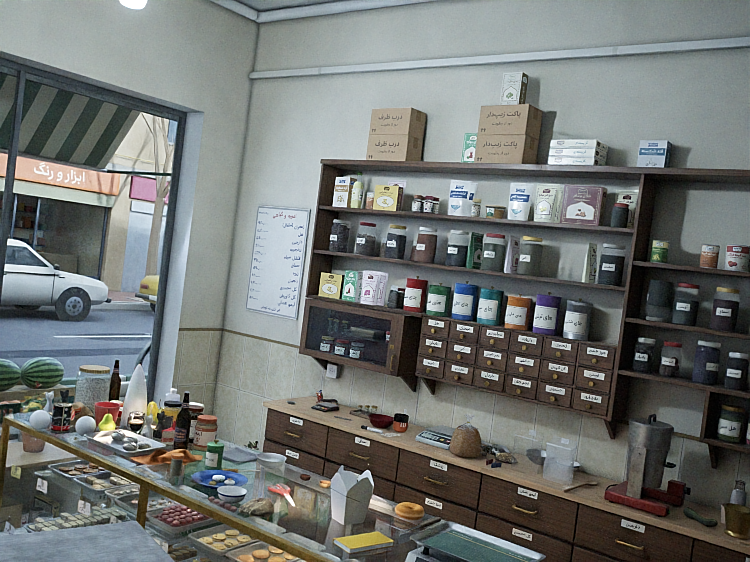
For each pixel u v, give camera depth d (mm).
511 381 3876
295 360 5036
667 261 3630
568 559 3395
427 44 4531
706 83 3565
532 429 4000
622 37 3819
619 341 3538
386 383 4582
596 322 3823
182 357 5213
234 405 5362
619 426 3726
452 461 3761
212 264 5330
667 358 3465
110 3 4465
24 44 4088
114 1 4485
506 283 4135
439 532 2272
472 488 3703
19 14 4047
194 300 5239
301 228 5049
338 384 4805
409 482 3924
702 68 3580
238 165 5416
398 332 4243
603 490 3514
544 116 4052
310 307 4673
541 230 4028
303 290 5026
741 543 2985
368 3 4734
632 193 3687
